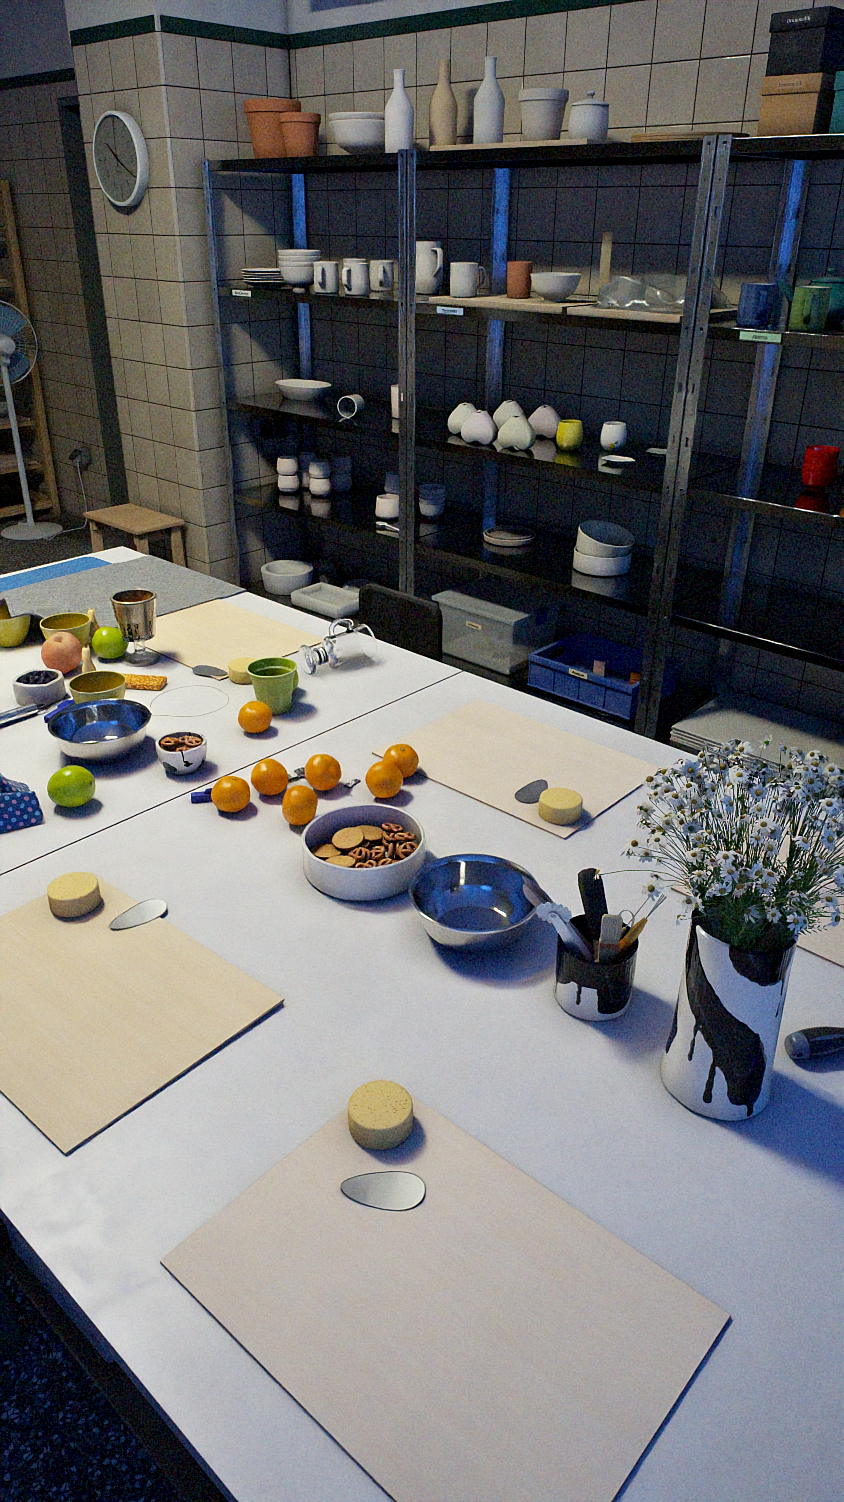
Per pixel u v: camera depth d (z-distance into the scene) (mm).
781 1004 1002
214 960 1252
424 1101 1063
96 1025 1154
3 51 4936
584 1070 1103
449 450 3262
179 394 3955
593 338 3284
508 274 3105
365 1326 844
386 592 2685
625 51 2909
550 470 3021
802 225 2743
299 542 4548
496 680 3475
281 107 3466
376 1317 851
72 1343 1404
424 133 3460
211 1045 1125
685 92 2834
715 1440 771
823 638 2740
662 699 3320
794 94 2279
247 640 2193
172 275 3741
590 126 2714
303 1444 766
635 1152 1007
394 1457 755
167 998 1193
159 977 1226
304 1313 854
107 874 1423
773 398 2940
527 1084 1085
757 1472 751
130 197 3690
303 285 3593
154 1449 1285
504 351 3536
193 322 3810
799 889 904
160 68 3421
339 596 4145
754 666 3286
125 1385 1355
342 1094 1071
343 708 1904
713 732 3029
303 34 3665
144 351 4017
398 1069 1103
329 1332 839
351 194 3765
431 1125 1030
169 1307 862
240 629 2250
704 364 3060
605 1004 1156
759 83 2698
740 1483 745
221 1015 1167
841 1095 1074
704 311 2539
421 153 2957
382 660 2110
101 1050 1119
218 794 1546
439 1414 782
